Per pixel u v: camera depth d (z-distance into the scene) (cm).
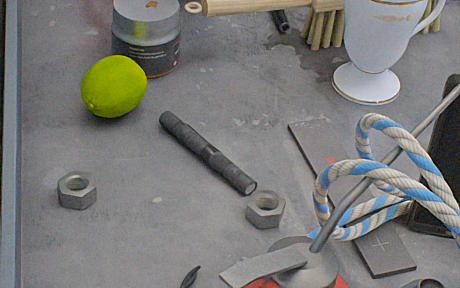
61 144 83.3
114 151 83.1
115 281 71.3
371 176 57.0
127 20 87.9
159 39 89.3
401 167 84.4
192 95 90.5
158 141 84.7
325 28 98.5
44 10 100.3
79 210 77.0
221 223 77.1
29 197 77.8
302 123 87.4
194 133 83.6
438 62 98.3
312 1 94.5
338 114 89.9
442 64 98.0
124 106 84.2
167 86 91.3
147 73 91.3
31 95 88.6
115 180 80.2
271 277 57.2
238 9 91.5
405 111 91.1
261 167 83.0
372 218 76.2
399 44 87.4
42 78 90.8
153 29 88.2
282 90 92.2
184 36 98.5
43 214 76.3
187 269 72.8
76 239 74.4
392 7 83.2
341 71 93.9
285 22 99.6
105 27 98.6
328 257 58.2
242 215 78.0
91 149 83.1
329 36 97.7
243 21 101.6
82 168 81.1
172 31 90.3
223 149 84.5
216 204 78.8
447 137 71.9
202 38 98.4
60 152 82.5
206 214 77.8
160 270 72.5
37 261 72.3
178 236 75.5
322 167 82.7
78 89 89.9
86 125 85.7
